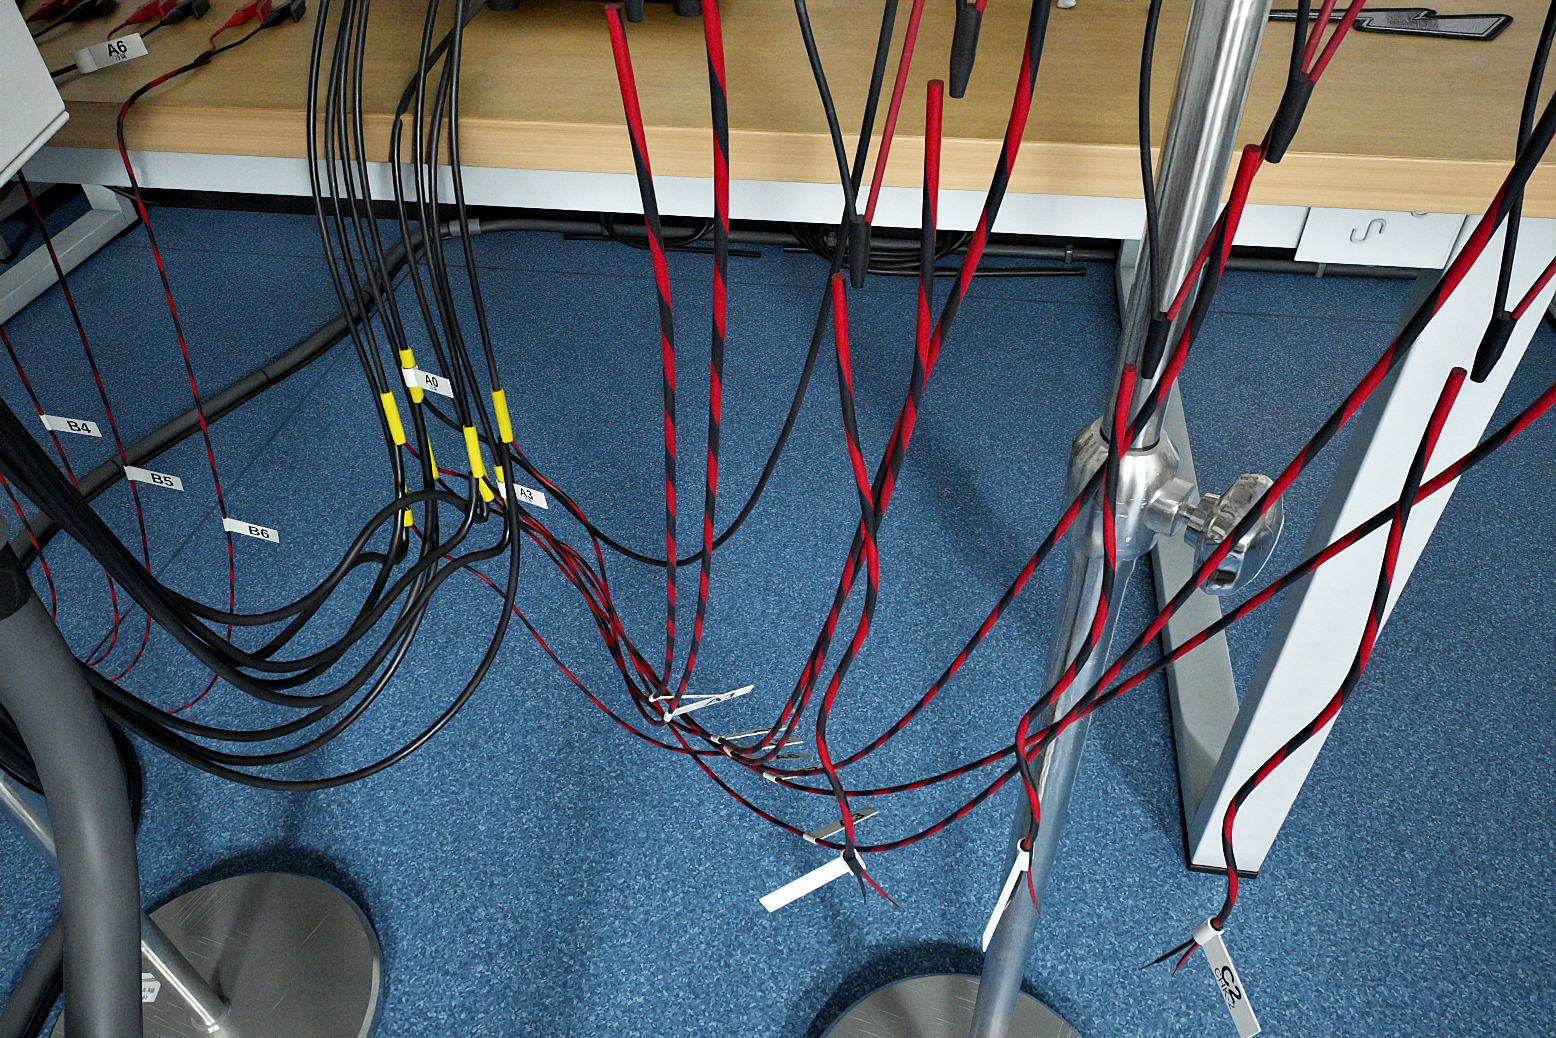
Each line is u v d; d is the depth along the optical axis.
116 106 0.648
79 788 0.385
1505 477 1.549
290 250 2.132
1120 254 1.921
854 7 0.751
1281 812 1.016
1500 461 1.576
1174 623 1.293
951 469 1.588
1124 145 0.574
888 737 0.477
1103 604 0.295
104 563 0.546
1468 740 1.216
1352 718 1.242
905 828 1.148
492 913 1.086
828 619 0.378
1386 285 1.947
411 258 0.655
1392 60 0.655
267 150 0.653
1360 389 0.232
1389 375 0.711
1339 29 0.184
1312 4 0.735
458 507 0.744
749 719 1.259
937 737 1.234
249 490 1.586
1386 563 0.270
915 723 1.249
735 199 0.685
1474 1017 0.991
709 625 1.369
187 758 0.672
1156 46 0.682
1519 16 0.709
